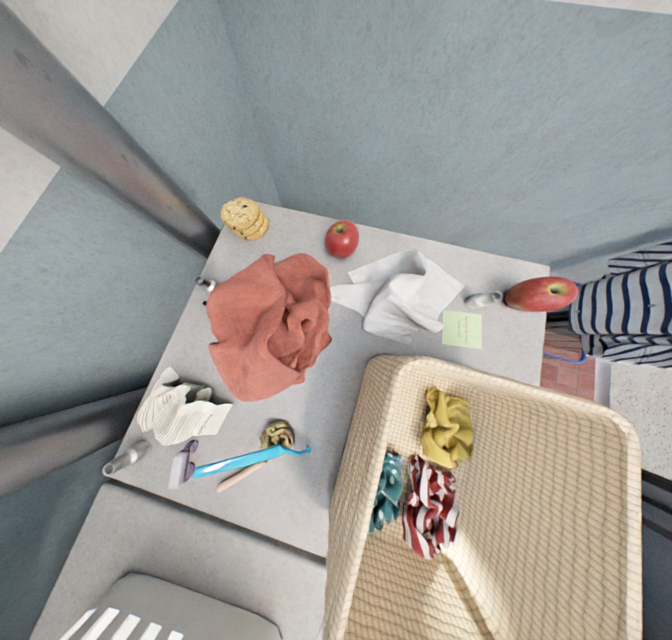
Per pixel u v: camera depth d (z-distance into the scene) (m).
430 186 0.511
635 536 0.124
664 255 0.450
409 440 0.247
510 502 0.188
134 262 0.301
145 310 0.343
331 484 0.247
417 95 0.345
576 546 0.143
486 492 0.210
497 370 0.269
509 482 0.193
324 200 0.671
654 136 0.316
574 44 0.255
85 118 0.156
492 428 0.225
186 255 0.393
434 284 0.295
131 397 0.310
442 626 0.166
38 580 0.307
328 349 0.282
